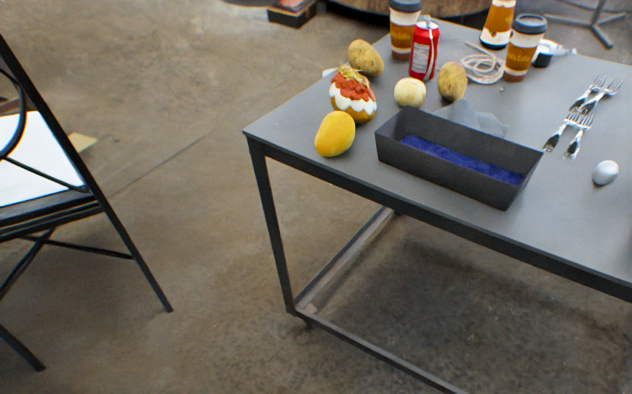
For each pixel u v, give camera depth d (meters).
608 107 1.018
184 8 3.012
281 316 1.460
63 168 1.184
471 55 1.166
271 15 2.955
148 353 1.341
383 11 2.894
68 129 2.052
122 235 1.251
